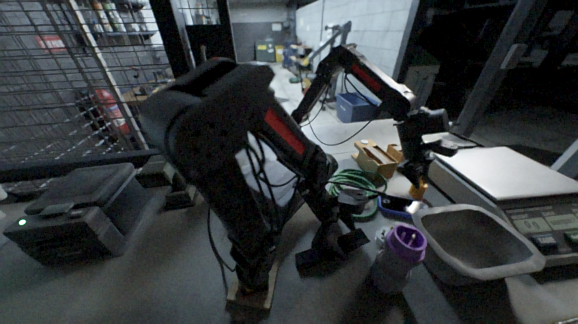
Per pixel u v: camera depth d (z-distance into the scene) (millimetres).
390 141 856
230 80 158
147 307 359
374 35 2887
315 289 377
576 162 1162
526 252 360
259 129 212
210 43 559
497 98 3321
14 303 370
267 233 314
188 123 136
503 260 397
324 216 407
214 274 405
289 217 483
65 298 375
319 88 665
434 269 385
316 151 354
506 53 676
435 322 330
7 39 1026
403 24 2323
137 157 651
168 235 486
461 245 440
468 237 457
